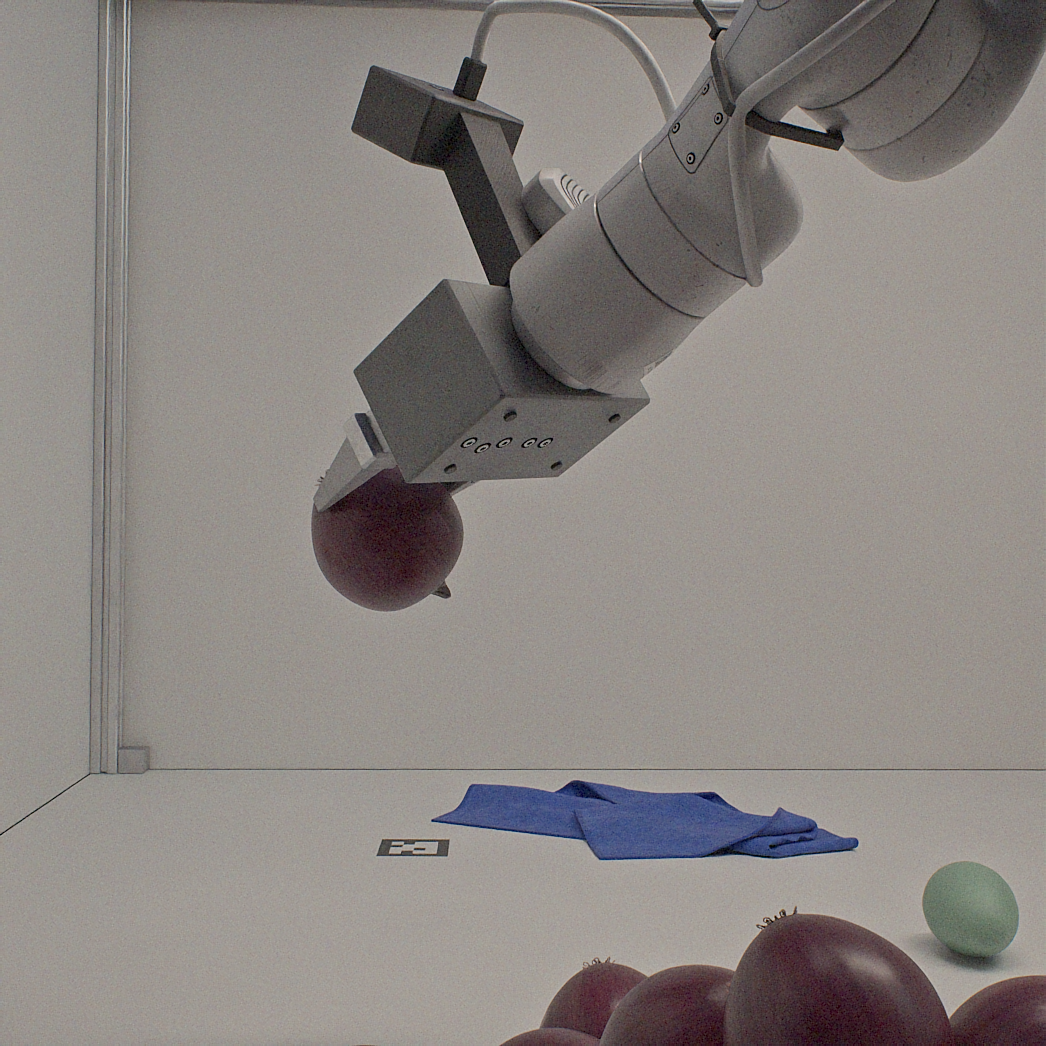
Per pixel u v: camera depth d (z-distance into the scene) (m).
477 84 0.615
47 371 1.272
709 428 1.503
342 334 1.480
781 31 0.447
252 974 0.802
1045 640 1.525
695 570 1.502
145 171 1.468
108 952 0.840
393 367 0.566
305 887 0.996
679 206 0.497
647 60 0.555
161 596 1.468
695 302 0.522
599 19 0.565
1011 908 0.827
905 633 1.516
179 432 1.470
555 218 0.587
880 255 1.515
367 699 1.481
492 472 0.601
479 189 0.585
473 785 1.293
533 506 1.492
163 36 1.470
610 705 1.496
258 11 1.476
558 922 0.914
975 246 1.521
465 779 1.429
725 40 0.485
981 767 1.521
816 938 0.427
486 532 1.489
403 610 1.483
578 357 0.538
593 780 1.431
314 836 1.159
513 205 0.588
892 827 1.220
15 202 1.174
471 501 1.488
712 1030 0.458
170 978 0.793
